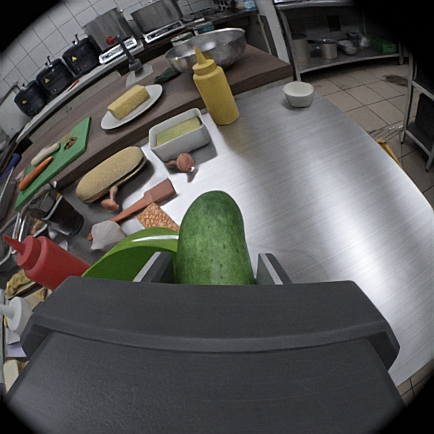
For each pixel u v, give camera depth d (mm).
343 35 1949
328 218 316
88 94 1590
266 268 108
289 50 1599
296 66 1715
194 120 491
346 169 342
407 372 169
